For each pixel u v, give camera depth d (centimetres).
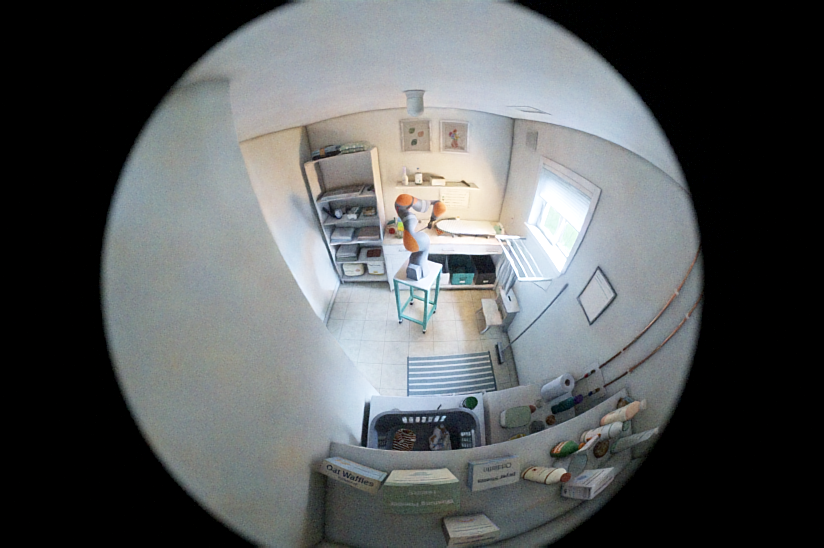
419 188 228.7
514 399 93.1
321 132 172.3
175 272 13.1
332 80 35.8
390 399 102.9
